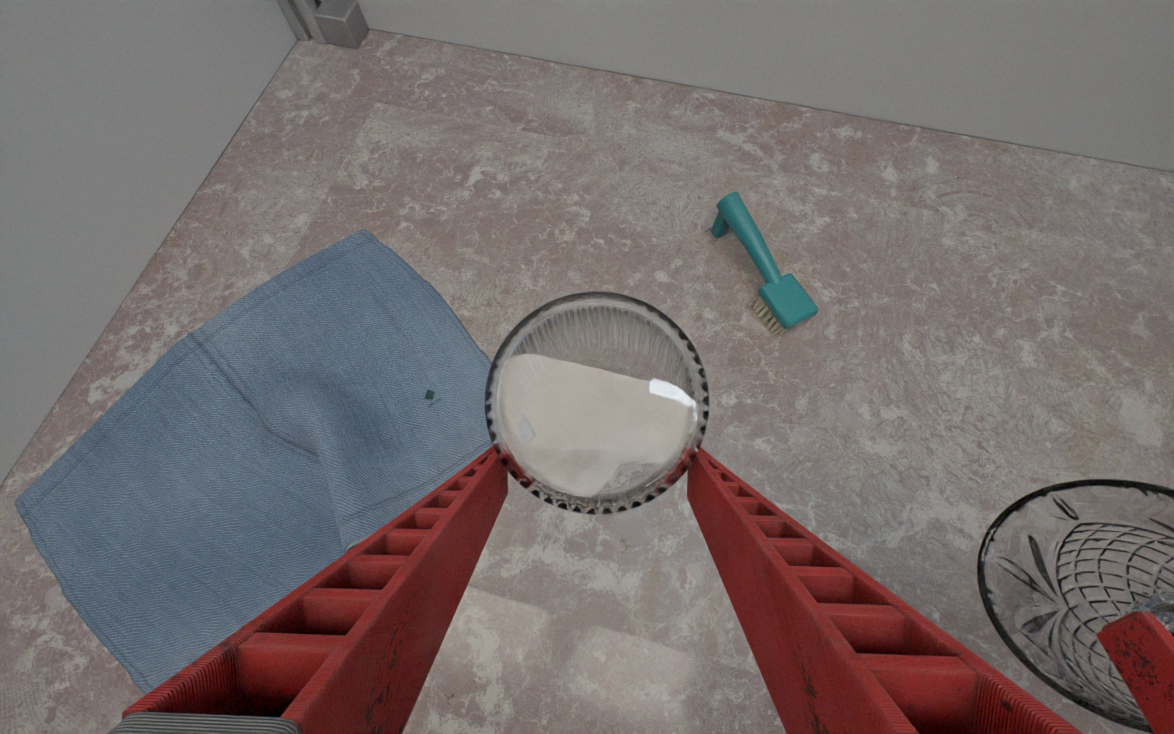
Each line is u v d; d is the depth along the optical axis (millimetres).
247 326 454
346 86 567
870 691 53
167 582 376
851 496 395
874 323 449
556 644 361
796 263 473
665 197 503
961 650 59
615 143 531
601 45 542
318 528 389
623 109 548
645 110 547
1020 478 398
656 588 373
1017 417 416
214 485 396
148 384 435
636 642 361
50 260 405
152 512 394
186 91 480
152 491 400
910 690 56
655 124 540
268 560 382
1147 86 442
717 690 350
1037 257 472
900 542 382
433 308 456
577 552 383
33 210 386
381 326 450
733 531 103
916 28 448
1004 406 420
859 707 54
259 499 397
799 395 426
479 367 435
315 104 557
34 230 389
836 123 537
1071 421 414
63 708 351
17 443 413
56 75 380
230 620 365
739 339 445
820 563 86
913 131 531
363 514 358
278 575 378
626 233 488
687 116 543
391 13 574
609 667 356
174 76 465
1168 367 430
